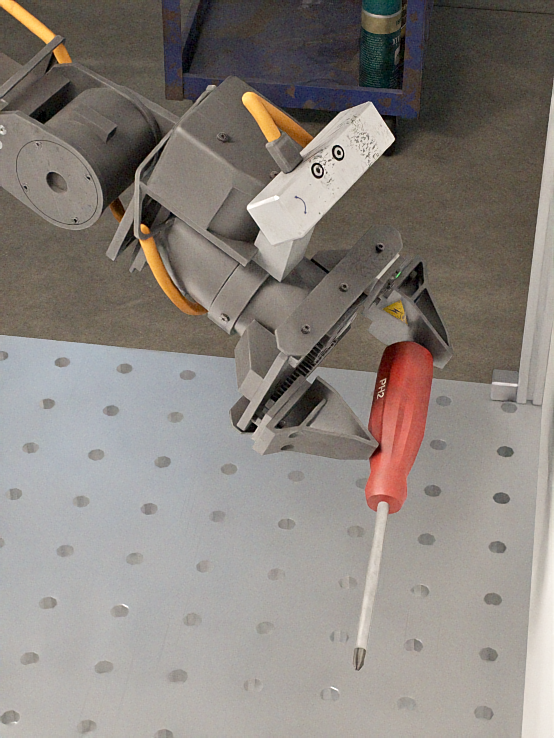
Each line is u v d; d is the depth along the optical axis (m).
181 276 1.023
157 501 1.351
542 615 1.064
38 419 1.418
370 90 3.027
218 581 1.292
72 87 1.058
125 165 1.030
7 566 1.302
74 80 1.054
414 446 1.007
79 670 1.231
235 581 1.292
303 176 0.922
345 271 1.004
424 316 1.039
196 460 1.384
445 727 1.196
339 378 1.456
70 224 1.040
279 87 3.045
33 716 1.202
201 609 1.272
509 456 1.402
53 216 1.043
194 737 1.189
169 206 0.994
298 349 0.968
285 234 0.922
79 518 1.338
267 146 0.928
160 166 0.979
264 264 1.003
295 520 1.337
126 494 1.357
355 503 1.351
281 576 1.305
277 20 3.272
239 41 3.217
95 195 1.016
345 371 1.462
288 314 1.006
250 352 0.998
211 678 1.226
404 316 1.045
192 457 1.387
